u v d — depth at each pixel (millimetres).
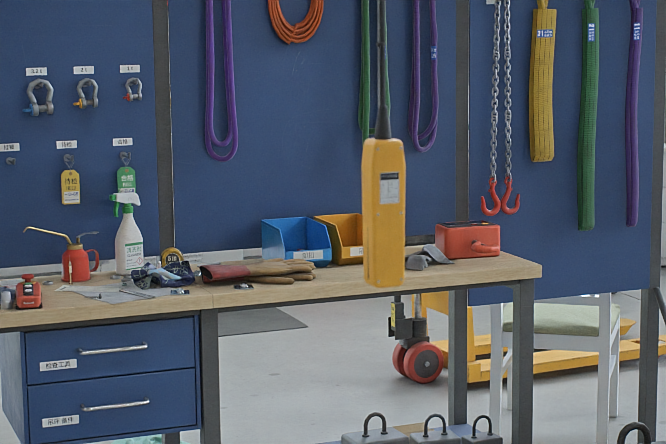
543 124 4750
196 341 3989
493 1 4613
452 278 4209
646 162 4974
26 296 3769
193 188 4378
